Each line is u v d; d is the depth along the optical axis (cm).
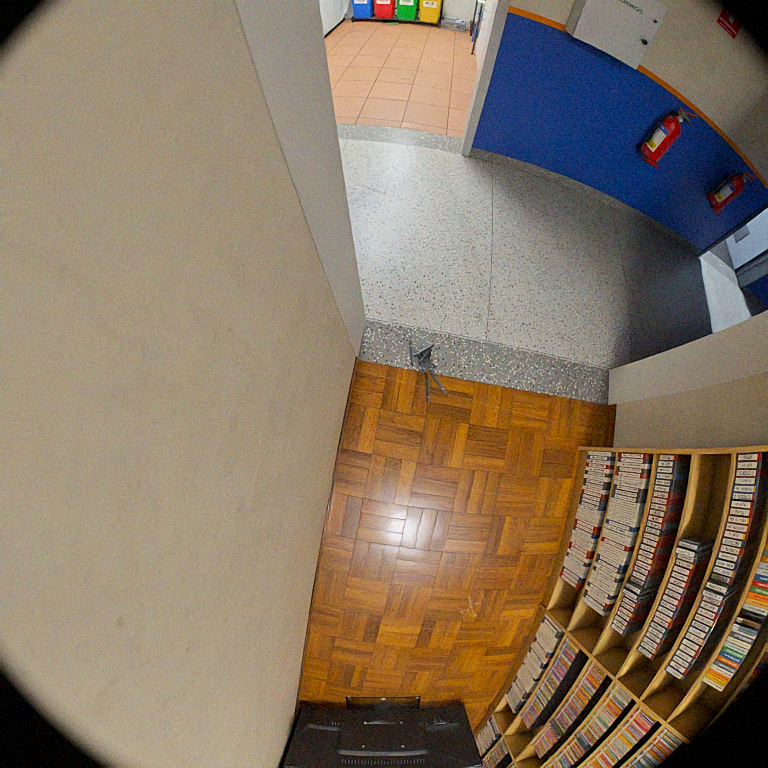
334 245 65.1
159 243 16.9
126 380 16.1
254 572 43.5
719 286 159.0
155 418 19.6
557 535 126.2
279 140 28.7
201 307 24.1
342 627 117.4
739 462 40.0
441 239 160.4
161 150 13.7
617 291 154.7
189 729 12.5
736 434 51.4
